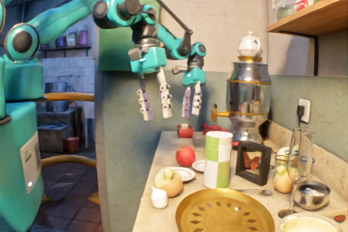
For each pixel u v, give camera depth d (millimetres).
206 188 734
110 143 1523
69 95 2342
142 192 1577
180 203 602
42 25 622
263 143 1177
